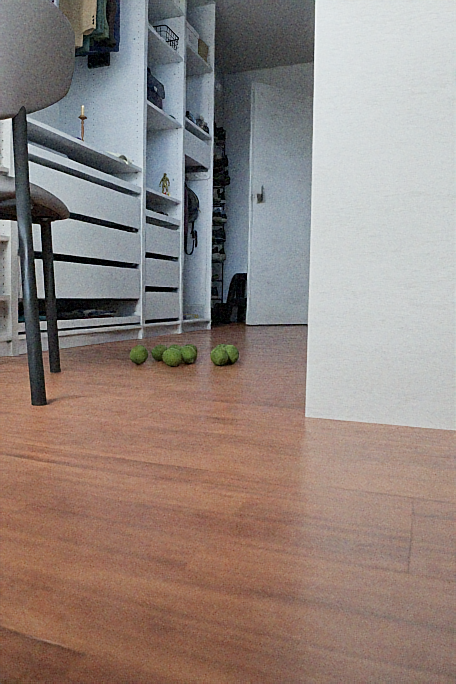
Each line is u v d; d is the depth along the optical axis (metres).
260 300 4.476
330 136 1.020
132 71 2.856
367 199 1.005
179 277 3.398
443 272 0.968
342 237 1.027
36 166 2.100
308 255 4.687
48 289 1.577
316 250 1.047
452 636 0.371
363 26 0.982
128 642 0.362
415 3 0.946
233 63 4.841
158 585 0.437
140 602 0.411
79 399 1.215
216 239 4.648
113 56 2.890
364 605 0.411
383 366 1.018
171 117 3.170
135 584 0.437
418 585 0.441
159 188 3.400
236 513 0.589
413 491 0.663
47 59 1.148
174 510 0.594
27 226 1.196
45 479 0.684
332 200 1.028
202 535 0.533
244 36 4.317
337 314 1.042
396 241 0.992
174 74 3.303
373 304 1.016
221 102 5.048
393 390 1.015
